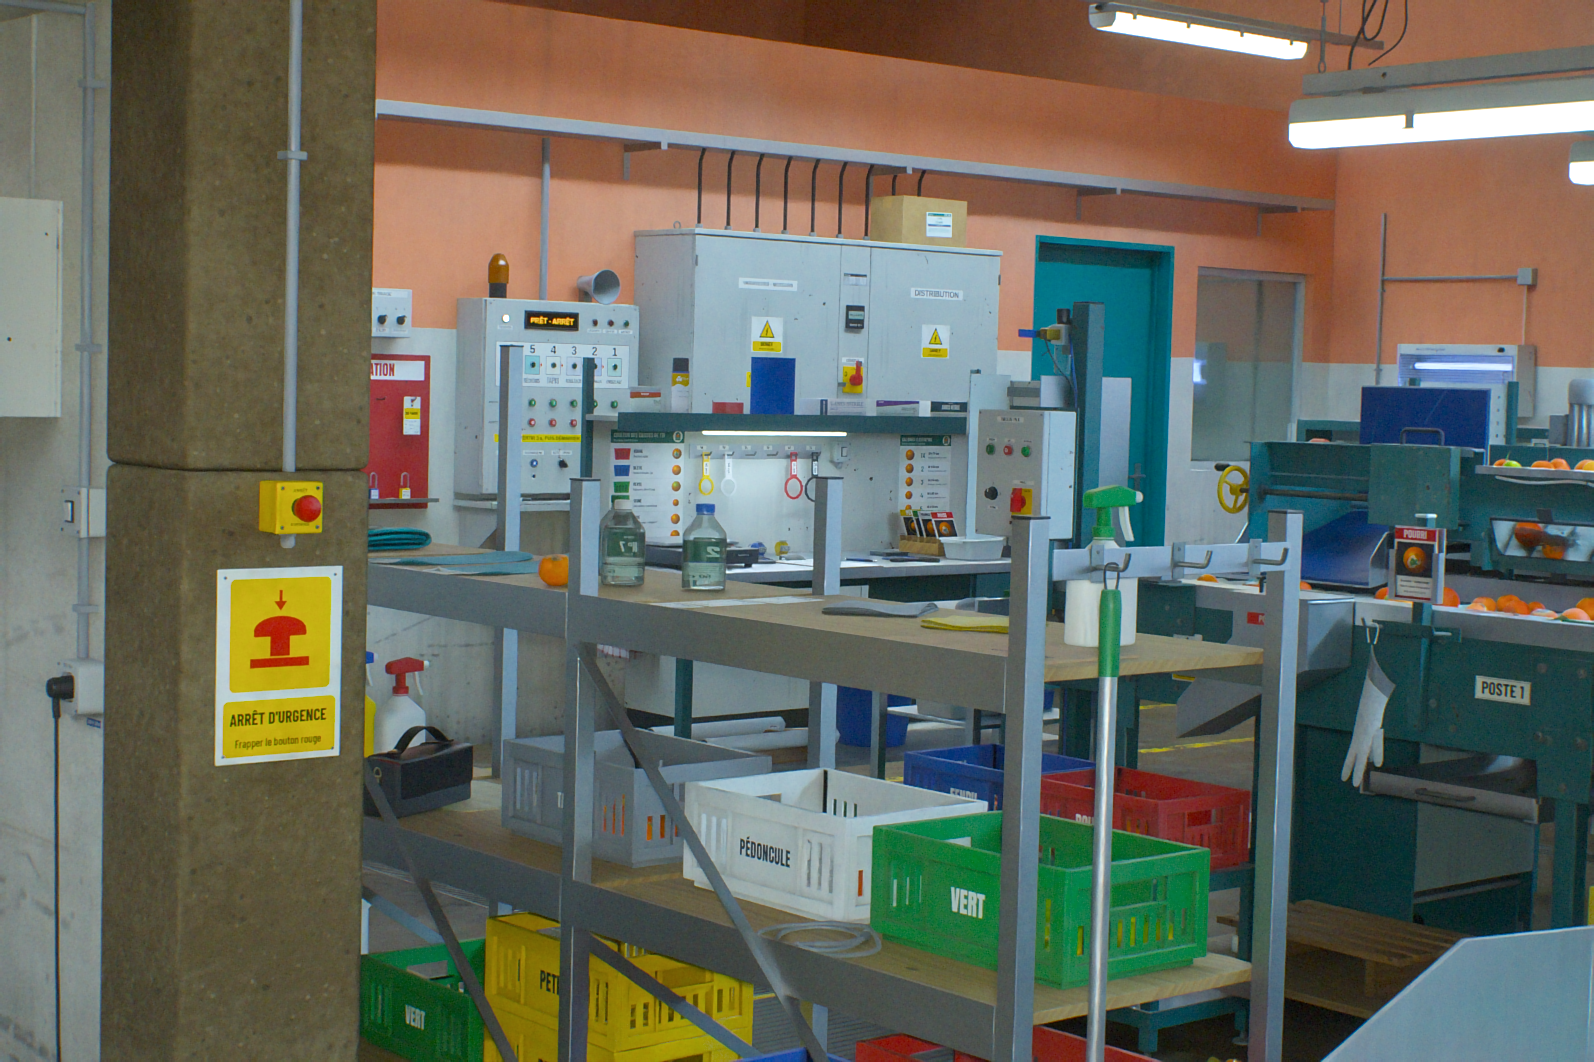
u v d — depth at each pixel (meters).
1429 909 6.706
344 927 3.698
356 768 3.695
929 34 15.135
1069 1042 3.782
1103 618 3.250
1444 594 5.625
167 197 3.518
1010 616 3.232
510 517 5.074
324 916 3.675
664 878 4.165
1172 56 13.651
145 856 3.607
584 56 9.778
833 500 4.307
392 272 9.285
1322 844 6.358
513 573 4.550
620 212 9.935
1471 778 5.524
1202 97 13.492
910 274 10.418
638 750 3.847
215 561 3.527
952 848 3.585
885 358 10.357
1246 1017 5.537
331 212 3.611
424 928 5.021
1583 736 4.906
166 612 3.542
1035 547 3.209
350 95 3.619
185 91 3.470
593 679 3.925
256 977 3.609
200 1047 3.559
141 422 3.594
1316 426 10.023
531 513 9.750
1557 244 11.829
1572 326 11.774
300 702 3.624
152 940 3.593
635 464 8.124
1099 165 11.683
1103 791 3.262
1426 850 6.181
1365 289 12.686
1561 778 4.946
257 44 3.520
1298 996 5.539
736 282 9.826
